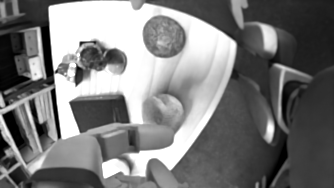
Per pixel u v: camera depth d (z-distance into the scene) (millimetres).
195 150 932
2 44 1311
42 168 66
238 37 160
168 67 188
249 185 539
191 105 193
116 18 193
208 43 116
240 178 636
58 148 87
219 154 768
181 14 117
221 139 714
